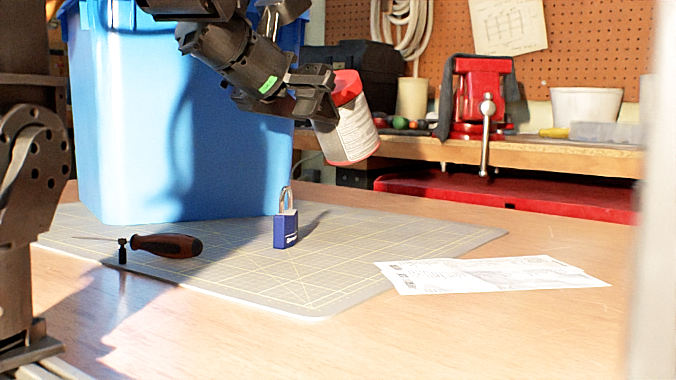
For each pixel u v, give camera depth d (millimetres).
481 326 463
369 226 818
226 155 825
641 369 81
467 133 1361
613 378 379
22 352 328
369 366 386
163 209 794
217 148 817
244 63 603
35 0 333
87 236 710
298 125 1791
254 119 837
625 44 1624
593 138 1406
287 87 651
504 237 788
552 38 1735
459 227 830
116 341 413
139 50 745
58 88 352
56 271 574
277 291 524
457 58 1295
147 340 417
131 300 498
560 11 1715
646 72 1601
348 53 1658
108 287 531
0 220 302
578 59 1722
